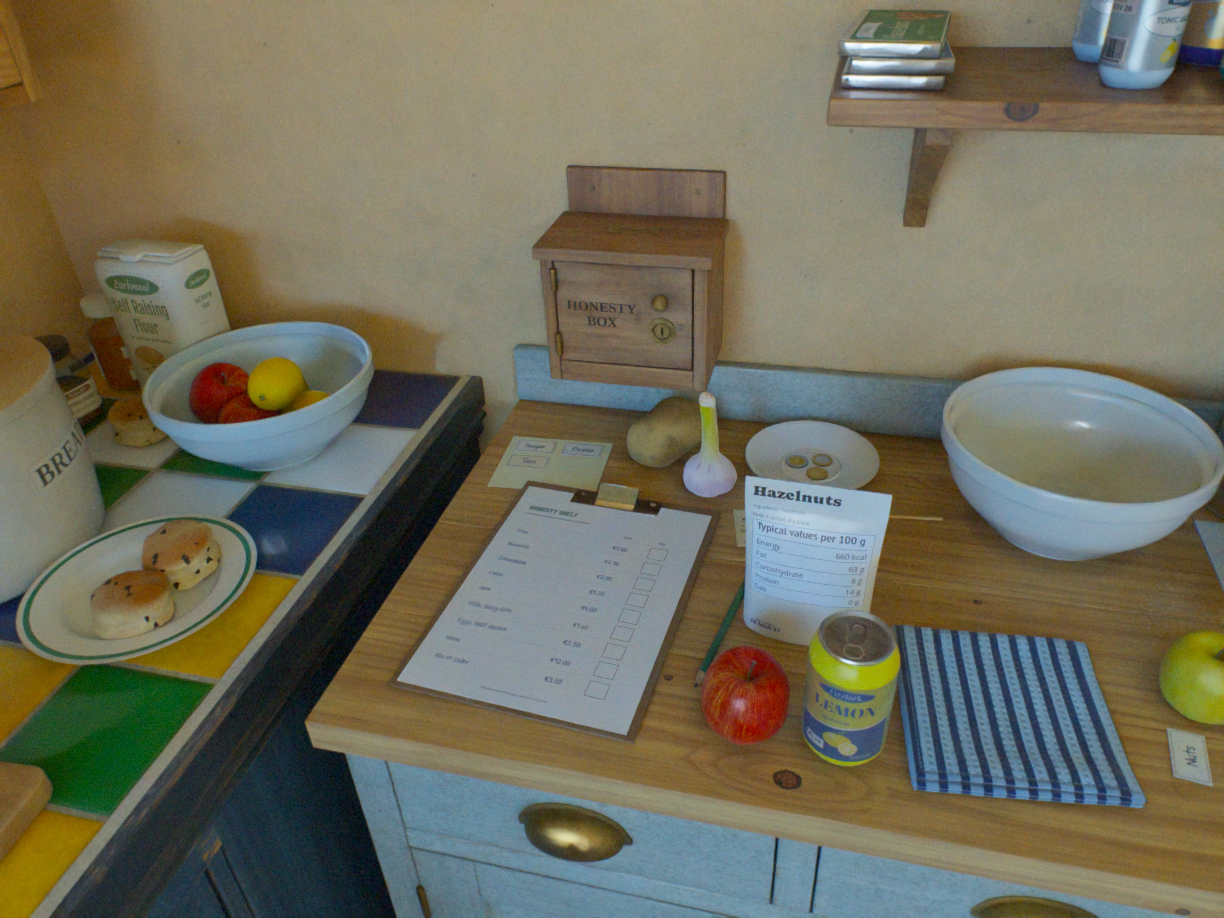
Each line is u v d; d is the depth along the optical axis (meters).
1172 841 0.648
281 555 0.921
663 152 0.996
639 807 0.720
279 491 1.015
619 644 0.821
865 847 0.679
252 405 1.043
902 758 0.715
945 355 1.045
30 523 0.859
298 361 1.155
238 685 0.777
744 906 0.804
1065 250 0.950
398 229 1.128
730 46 0.921
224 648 0.815
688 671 0.798
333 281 1.193
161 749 0.726
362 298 1.197
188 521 0.890
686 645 0.824
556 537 0.951
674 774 0.711
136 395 1.114
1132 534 0.809
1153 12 0.669
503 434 1.133
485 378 1.219
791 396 1.099
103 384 1.240
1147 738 0.722
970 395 0.973
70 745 0.731
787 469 1.036
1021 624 0.830
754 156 0.975
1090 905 0.691
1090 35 0.777
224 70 1.068
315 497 1.002
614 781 0.709
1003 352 1.026
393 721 0.765
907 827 0.665
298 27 1.019
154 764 0.712
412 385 1.204
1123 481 0.950
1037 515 0.823
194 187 1.166
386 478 1.026
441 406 1.155
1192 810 0.668
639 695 0.772
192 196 1.175
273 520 0.970
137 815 0.675
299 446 0.990
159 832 0.689
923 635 0.807
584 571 0.905
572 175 1.024
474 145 1.044
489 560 0.925
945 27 0.758
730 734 0.710
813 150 0.956
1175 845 0.646
